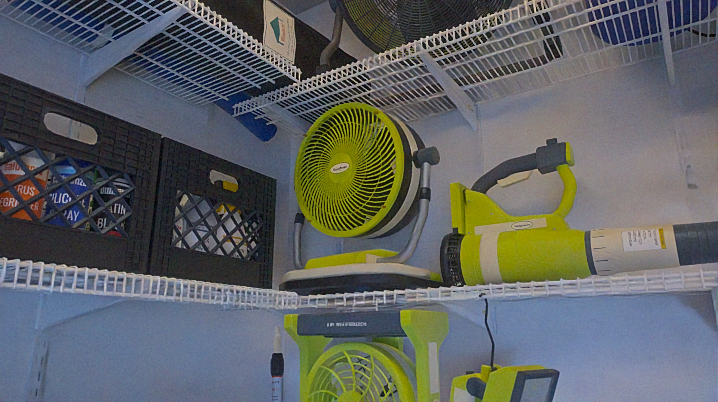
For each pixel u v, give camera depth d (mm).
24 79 1119
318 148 1483
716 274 757
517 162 1228
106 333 1185
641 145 1226
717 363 1050
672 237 994
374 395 991
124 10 1063
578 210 1271
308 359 1093
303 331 1062
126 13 1089
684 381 1073
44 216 836
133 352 1235
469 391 875
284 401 1632
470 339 1346
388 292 1057
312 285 1190
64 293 1041
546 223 1139
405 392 928
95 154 862
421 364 945
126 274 813
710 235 963
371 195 1265
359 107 1327
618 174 1239
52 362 1077
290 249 1769
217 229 1102
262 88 1413
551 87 1385
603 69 1291
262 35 1261
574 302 1227
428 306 1434
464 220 1261
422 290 1015
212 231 1058
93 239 839
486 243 1175
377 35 1412
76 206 841
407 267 1159
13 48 1110
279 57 1240
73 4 1059
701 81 1187
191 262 1003
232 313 1520
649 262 1017
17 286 680
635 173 1219
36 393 1040
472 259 1178
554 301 1252
